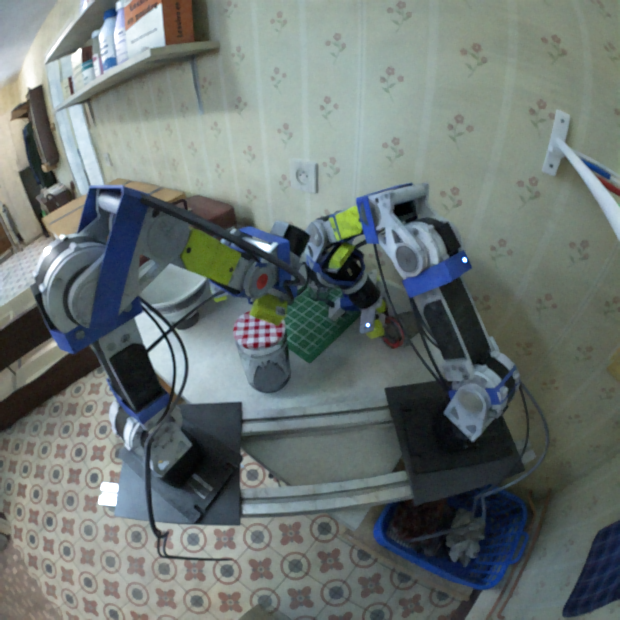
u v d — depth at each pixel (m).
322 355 0.616
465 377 0.332
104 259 0.180
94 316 0.191
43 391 1.405
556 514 0.621
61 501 1.041
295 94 0.540
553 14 0.147
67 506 1.030
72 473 1.162
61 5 0.606
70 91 0.915
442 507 0.934
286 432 0.470
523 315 0.526
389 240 0.350
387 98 0.444
